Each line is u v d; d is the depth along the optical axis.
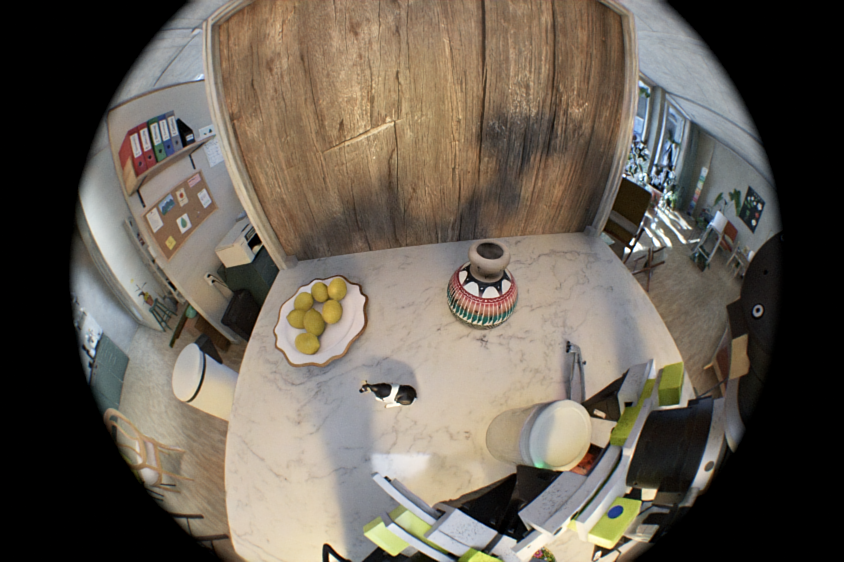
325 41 0.244
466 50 0.302
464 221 0.656
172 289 1.434
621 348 0.357
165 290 1.413
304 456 0.254
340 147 0.456
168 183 0.569
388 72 0.336
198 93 0.519
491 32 0.259
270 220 0.567
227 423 0.771
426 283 0.583
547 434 0.118
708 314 0.843
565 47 0.250
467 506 0.074
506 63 0.321
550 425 0.123
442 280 0.587
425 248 0.695
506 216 0.652
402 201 0.590
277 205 0.536
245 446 0.231
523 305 0.501
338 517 0.162
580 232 0.716
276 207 0.540
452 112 0.422
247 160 0.411
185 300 1.716
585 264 0.584
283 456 0.243
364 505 0.193
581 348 0.388
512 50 0.291
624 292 0.478
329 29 0.221
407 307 0.528
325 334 0.468
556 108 0.395
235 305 1.165
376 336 0.471
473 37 0.274
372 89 0.363
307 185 0.513
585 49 0.234
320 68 0.296
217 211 1.170
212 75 0.160
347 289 0.561
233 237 1.096
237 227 1.215
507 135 0.465
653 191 2.899
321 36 0.230
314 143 0.434
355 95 0.367
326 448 0.276
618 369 0.322
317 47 0.251
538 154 0.501
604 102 0.346
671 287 1.315
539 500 0.055
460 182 0.562
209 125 0.820
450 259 0.647
